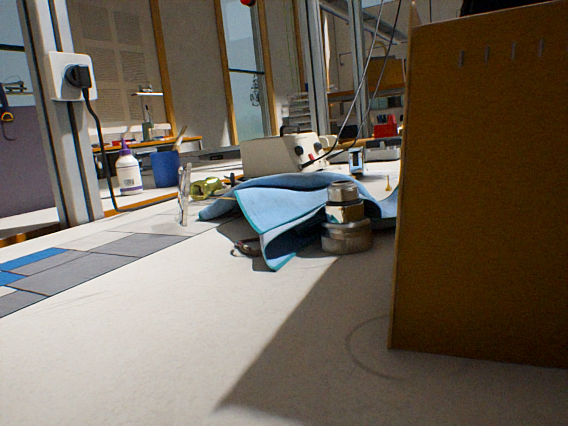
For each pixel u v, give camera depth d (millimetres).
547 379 188
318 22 1625
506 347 202
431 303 214
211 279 374
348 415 181
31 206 956
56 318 322
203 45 7868
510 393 182
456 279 206
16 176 931
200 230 571
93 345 272
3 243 677
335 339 247
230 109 8491
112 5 6058
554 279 187
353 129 2855
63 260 492
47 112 698
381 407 183
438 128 195
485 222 194
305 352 236
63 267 462
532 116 177
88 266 455
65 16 701
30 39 683
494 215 192
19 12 680
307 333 258
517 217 188
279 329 267
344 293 311
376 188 753
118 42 6172
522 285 193
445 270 207
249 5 2403
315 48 1618
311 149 1102
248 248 428
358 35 2086
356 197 407
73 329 299
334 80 13620
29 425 196
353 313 277
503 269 195
